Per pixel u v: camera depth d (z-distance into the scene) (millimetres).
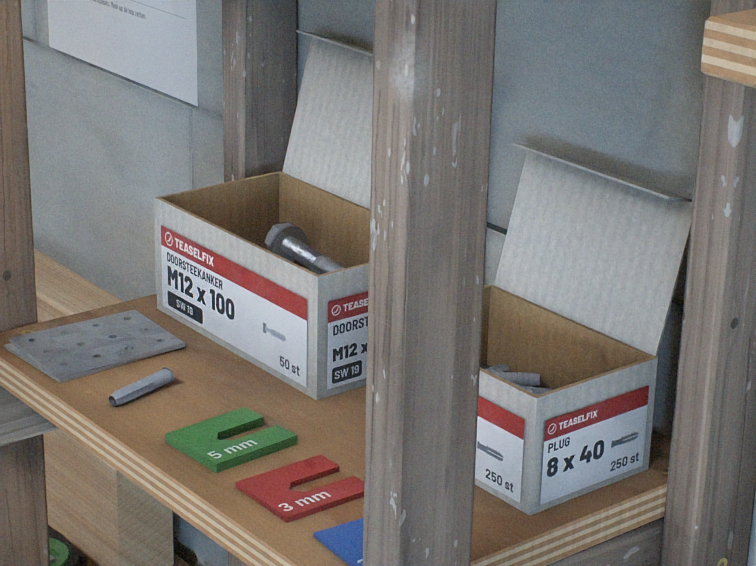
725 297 789
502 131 952
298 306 918
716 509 835
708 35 525
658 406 901
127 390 913
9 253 993
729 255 782
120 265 1330
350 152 1019
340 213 1023
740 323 803
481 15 645
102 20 1272
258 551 786
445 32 636
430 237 662
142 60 1238
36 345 975
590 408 815
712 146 771
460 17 638
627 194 856
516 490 814
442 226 664
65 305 1266
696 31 828
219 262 971
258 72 1065
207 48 1169
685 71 839
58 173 1380
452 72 644
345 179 1022
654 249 841
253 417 892
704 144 774
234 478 839
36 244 1437
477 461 832
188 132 1211
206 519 818
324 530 790
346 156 1022
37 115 1387
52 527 1354
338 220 1026
